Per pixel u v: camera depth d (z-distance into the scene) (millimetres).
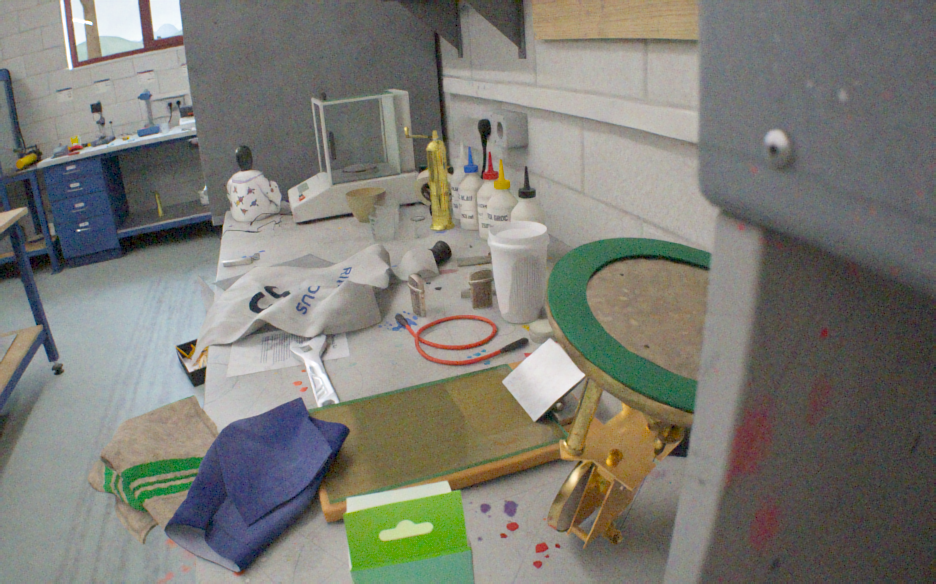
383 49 1733
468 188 1297
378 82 1765
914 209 63
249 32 1585
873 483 151
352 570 292
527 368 695
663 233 939
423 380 772
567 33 1035
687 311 375
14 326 3312
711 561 130
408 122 1508
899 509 170
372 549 290
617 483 432
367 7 1670
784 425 120
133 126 4678
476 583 467
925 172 60
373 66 1742
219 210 1738
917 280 65
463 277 1085
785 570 149
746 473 121
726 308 110
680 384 311
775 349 109
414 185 1464
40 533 1661
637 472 421
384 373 794
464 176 1314
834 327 114
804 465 130
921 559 209
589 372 326
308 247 1312
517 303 885
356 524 286
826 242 80
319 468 555
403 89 1798
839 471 139
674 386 309
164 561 1592
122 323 3243
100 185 4157
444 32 1599
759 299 102
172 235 4903
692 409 296
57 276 4174
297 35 1634
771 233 98
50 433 2213
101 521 1739
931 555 215
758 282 101
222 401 748
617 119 946
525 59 1270
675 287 399
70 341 3056
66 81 4324
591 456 431
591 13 945
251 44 1599
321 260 1223
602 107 980
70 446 2130
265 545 503
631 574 459
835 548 158
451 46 1705
